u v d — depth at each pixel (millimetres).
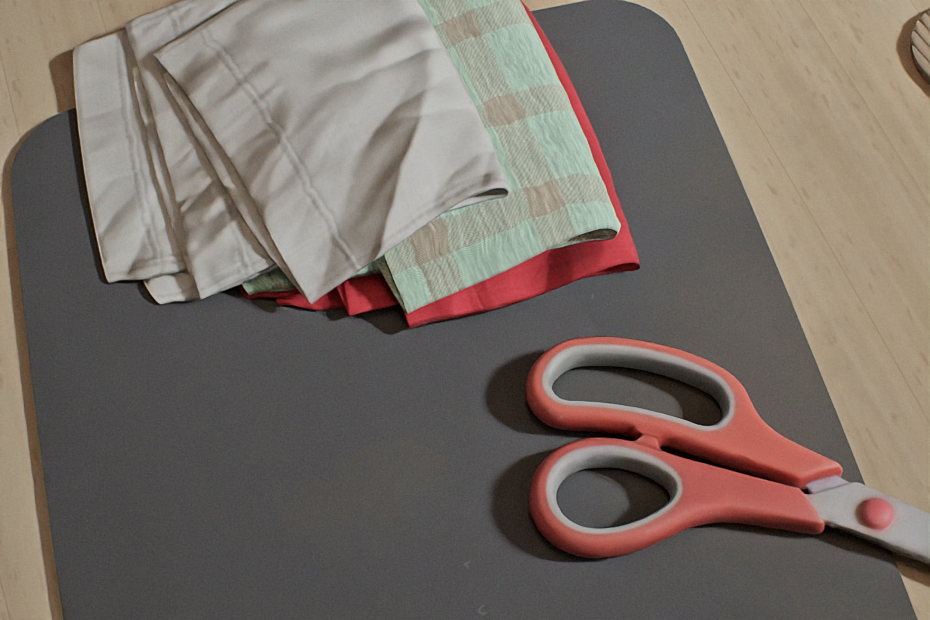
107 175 599
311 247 557
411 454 538
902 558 516
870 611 504
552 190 564
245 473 535
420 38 591
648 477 528
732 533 520
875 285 574
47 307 571
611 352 545
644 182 596
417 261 557
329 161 567
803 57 632
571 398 548
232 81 596
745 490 515
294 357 559
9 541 525
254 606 509
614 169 599
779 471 520
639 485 530
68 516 527
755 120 615
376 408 547
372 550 519
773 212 591
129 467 536
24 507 532
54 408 549
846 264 579
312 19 601
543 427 542
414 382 552
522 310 567
